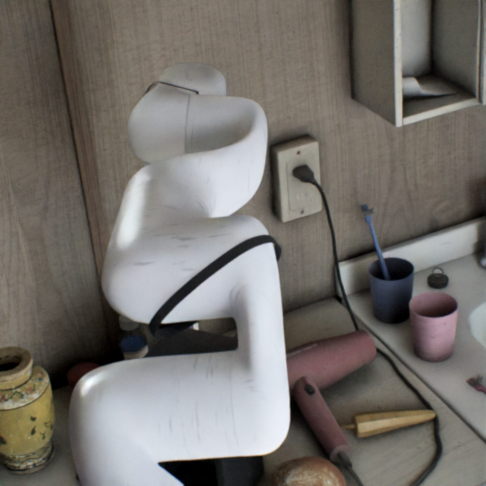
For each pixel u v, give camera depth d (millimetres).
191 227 919
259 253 906
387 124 1767
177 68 1216
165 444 883
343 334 1662
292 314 1827
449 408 1602
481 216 1938
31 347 1662
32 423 1493
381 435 1551
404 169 1820
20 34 1452
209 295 905
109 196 1609
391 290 1742
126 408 879
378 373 1673
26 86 1485
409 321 1783
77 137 1544
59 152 1546
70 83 1506
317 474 1407
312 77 1670
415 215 1872
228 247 899
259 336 880
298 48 1638
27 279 1610
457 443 1524
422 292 1852
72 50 1487
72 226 1604
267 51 1618
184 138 1128
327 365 1610
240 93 1629
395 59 1560
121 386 887
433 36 1713
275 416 874
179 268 901
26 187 1548
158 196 972
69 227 1603
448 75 1705
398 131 1782
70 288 1647
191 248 904
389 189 1825
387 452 1520
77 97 1519
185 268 901
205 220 928
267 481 1490
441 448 1512
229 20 1571
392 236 1871
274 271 922
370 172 1793
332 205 1789
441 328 1647
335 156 1750
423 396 1617
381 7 1552
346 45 1671
